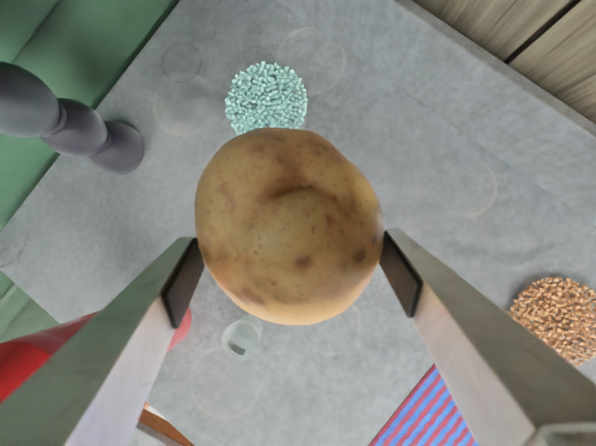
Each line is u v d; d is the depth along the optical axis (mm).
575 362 319
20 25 306
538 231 333
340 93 357
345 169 84
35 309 661
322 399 342
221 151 86
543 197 334
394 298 341
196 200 91
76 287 370
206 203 84
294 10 360
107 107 378
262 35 367
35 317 680
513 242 334
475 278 336
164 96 373
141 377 64
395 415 334
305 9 344
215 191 82
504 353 55
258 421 346
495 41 249
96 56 403
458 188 342
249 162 78
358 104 355
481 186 340
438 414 331
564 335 321
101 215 372
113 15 387
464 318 64
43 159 438
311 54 362
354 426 338
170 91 373
